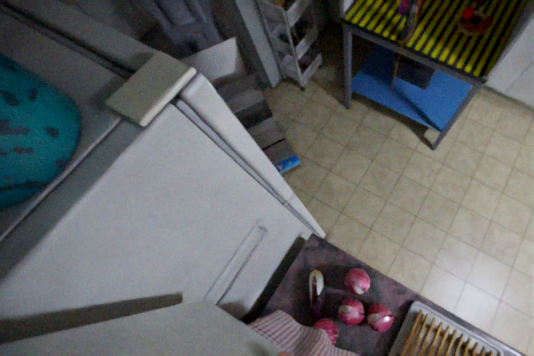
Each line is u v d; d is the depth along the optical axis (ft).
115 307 1.204
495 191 6.907
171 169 1.100
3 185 0.759
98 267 1.017
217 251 1.812
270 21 6.360
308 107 7.634
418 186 6.919
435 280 6.187
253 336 1.445
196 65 5.552
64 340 0.761
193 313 1.322
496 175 7.050
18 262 0.777
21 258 0.780
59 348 0.728
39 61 1.006
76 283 0.966
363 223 6.588
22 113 0.744
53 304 0.926
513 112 7.684
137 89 0.933
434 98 6.863
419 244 6.445
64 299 0.955
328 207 6.704
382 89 6.928
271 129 6.726
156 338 0.989
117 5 7.292
